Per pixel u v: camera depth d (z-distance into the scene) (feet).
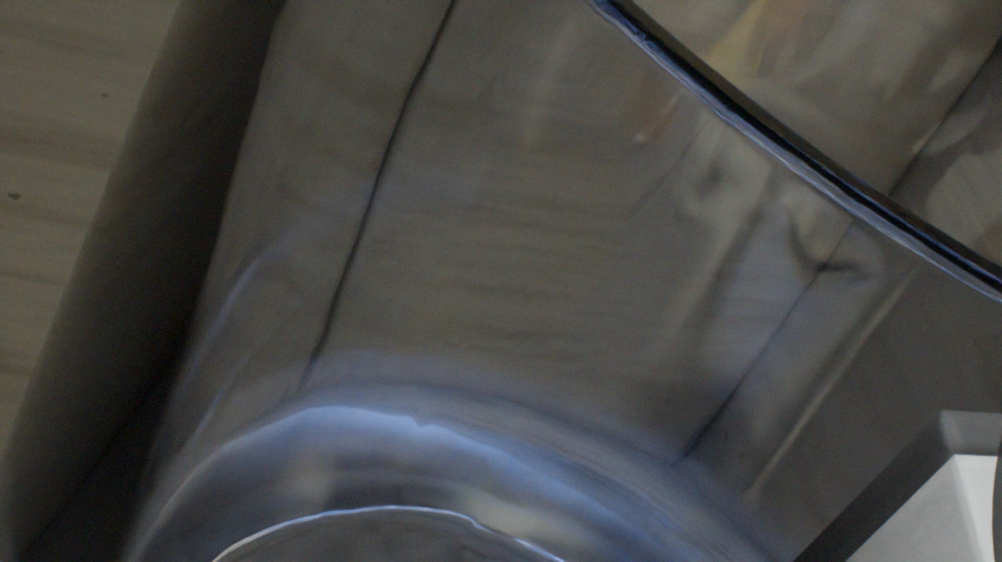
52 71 0.839
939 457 0.236
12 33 0.822
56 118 0.855
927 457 0.238
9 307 0.916
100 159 0.876
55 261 0.906
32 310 0.921
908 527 0.240
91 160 0.875
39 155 0.866
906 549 0.240
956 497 0.232
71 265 0.910
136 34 0.839
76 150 0.869
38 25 0.823
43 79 0.841
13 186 0.873
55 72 0.840
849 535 0.250
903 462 0.242
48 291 0.916
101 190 0.887
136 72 0.851
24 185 0.874
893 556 0.242
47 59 0.835
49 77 0.841
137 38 0.840
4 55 0.828
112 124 0.865
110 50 0.840
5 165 0.864
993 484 0.233
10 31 0.821
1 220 0.883
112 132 0.868
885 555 0.243
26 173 0.870
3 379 0.943
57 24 0.825
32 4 0.816
